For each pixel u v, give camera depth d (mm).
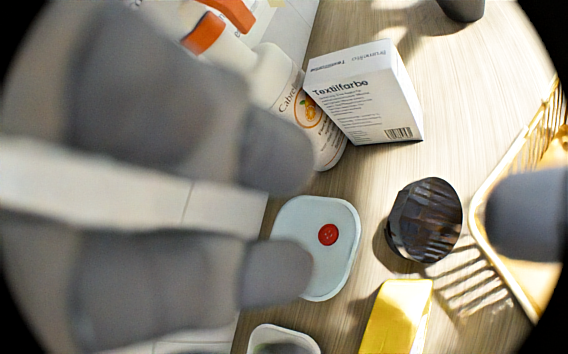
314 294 219
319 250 243
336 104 210
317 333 212
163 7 129
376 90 179
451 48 230
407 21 286
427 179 158
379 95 183
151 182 213
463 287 152
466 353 125
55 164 145
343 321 203
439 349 141
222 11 130
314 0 443
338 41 358
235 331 268
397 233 155
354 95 192
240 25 139
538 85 147
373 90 180
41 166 136
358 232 211
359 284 210
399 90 170
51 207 141
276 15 350
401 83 168
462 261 161
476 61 204
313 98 210
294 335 214
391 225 162
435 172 204
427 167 211
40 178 135
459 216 158
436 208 157
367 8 349
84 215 164
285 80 201
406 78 183
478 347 120
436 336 148
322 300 205
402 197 161
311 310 226
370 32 323
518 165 152
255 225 307
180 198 235
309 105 225
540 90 145
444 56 234
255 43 313
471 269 154
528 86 156
